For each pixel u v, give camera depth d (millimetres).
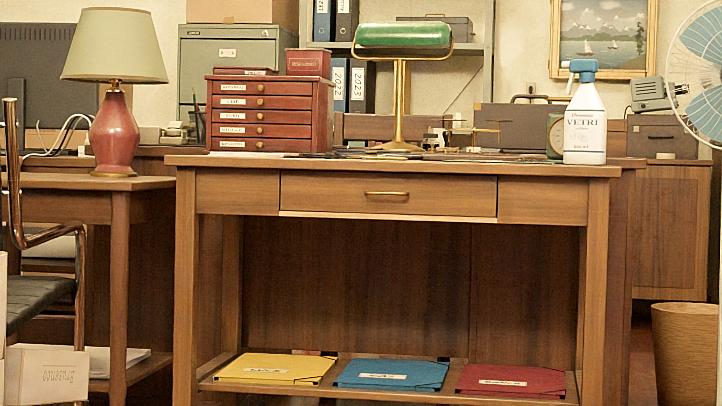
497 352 3076
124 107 2959
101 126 2928
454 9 5773
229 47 5303
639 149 5334
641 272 5231
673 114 5385
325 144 2787
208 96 2829
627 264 3018
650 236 5220
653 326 3628
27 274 5508
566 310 3045
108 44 2865
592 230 2508
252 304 3181
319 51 2937
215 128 2830
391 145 3126
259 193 2624
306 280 3157
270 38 5276
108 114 2937
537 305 3056
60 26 3625
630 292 3019
